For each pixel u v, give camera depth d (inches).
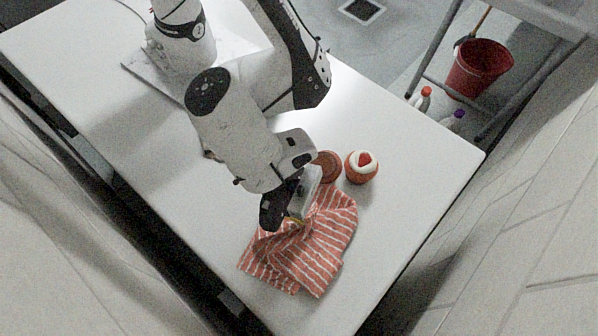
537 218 24.18
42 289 8.28
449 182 29.10
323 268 24.61
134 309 13.56
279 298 24.60
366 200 28.28
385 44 84.79
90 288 11.47
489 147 70.37
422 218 27.54
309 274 24.45
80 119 32.06
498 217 32.20
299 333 23.51
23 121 36.22
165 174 29.34
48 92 33.59
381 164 29.91
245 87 17.79
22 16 53.52
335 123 31.98
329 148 30.67
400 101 33.27
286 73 16.72
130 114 32.37
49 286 8.73
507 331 17.30
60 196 19.73
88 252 14.77
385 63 81.72
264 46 36.77
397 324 35.64
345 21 88.75
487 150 69.96
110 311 11.20
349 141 31.03
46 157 28.12
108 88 33.88
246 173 18.00
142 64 34.83
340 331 23.58
